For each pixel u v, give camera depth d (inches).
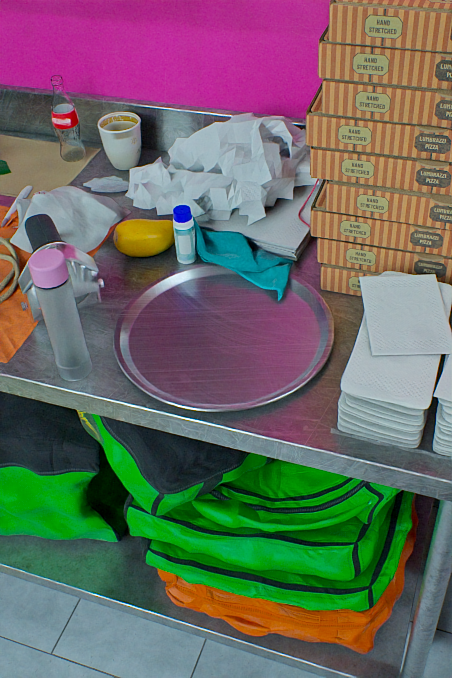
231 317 47.87
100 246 54.15
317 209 45.80
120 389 43.92
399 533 58.99
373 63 38.87
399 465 38.96
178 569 59.16
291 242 51.36
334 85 40.28
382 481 39.86
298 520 55.70
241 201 51.73
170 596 60.53
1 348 46.95
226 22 55.29
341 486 56.64
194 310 48.55
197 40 56.97
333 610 57.00
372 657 58.07
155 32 57.70
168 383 44.00
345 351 45.17
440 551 43.29
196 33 56.63
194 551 58.39
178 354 45.70
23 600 73.43
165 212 54.37
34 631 71.08
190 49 57.64
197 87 59.56
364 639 56.72
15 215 57.08
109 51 60.10
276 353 45.31
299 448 40.40
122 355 45.26
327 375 43.83
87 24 59.19
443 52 37.28
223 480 54.85
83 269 46.35
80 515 62.07
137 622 71.17
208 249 52.54
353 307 47.99
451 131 39.83
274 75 56.73
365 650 56.99
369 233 45.37
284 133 52.23
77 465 59.19
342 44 38.97
